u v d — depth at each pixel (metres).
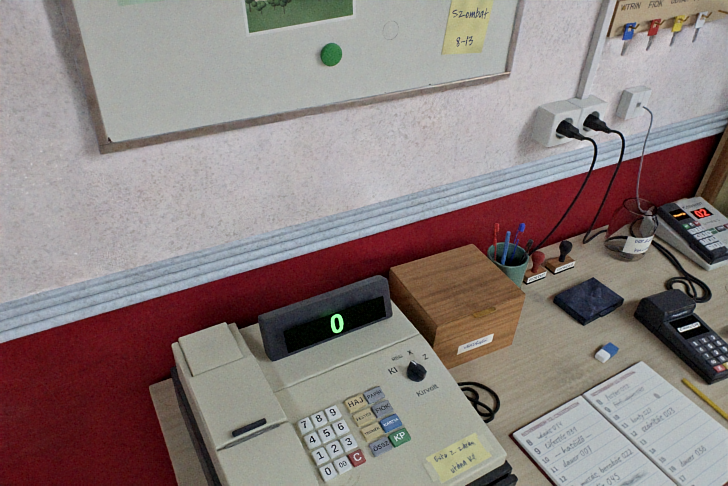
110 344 0.851
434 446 0.695
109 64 0.627
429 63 0.834
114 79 0.638
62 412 0.878
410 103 0.873
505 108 0.978
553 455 0.824
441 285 0.941
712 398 0.929
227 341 0.755
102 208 0.728
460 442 0.702
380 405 0.719
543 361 0.978
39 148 0.652
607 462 0.818
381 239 1.009
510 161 1.061
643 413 0.889
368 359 0.771
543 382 0.942
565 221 1.263
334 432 0.692
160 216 0.774
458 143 0.970
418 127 0.907
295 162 0.831
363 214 0.938
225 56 0.684
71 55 0.615
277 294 0.960
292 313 0.754
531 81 0.972
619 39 1.020
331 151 0.851
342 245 0.971
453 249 1.020
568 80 1.015
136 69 0.644
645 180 1.330
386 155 0.907
